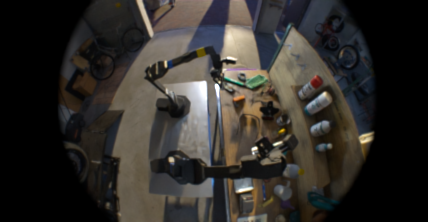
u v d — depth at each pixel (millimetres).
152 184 605
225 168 315
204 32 2895
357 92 1940
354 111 1795
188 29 3001
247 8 4216
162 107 847
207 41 2665
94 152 983
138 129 1583
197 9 3946
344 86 2202
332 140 369
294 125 697
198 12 3743
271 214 490
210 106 1820
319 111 471
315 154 403
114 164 1204
